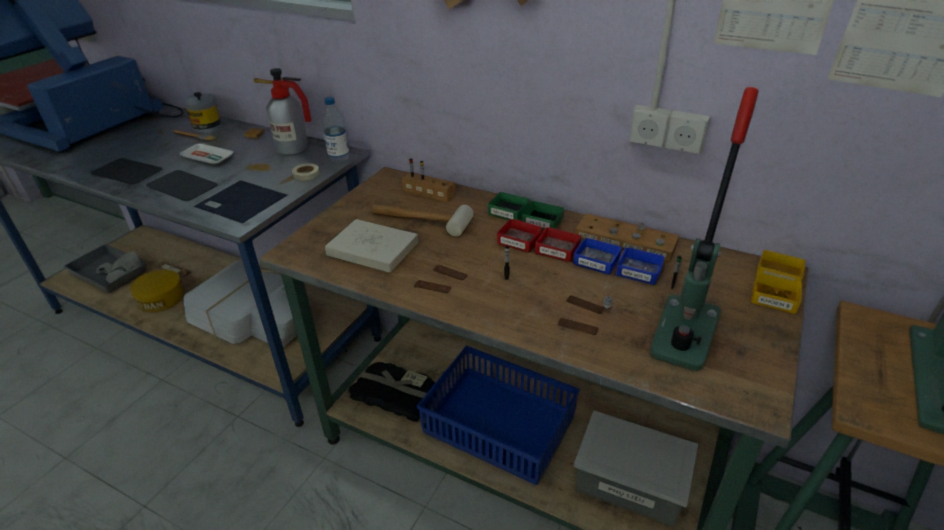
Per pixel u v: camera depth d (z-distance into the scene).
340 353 2.412
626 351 1.273
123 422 2.147
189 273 2.566
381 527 1.807
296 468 1.979
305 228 1.689
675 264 1.398
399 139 1.909
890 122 1.258
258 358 2.144
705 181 1.515
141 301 2.329
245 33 1.967
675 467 1.592
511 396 1.977
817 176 1.384
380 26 1.712
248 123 2.179
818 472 1.282
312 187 1.780
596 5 1.405
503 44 1.567
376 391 1.954
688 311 1.197
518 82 1.606
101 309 2.381
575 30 1.460
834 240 1.446
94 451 2.048
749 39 1.295
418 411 1.892
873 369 1.220
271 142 2.043
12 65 2.929
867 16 1.178
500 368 2.085
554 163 1.692
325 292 2.444
